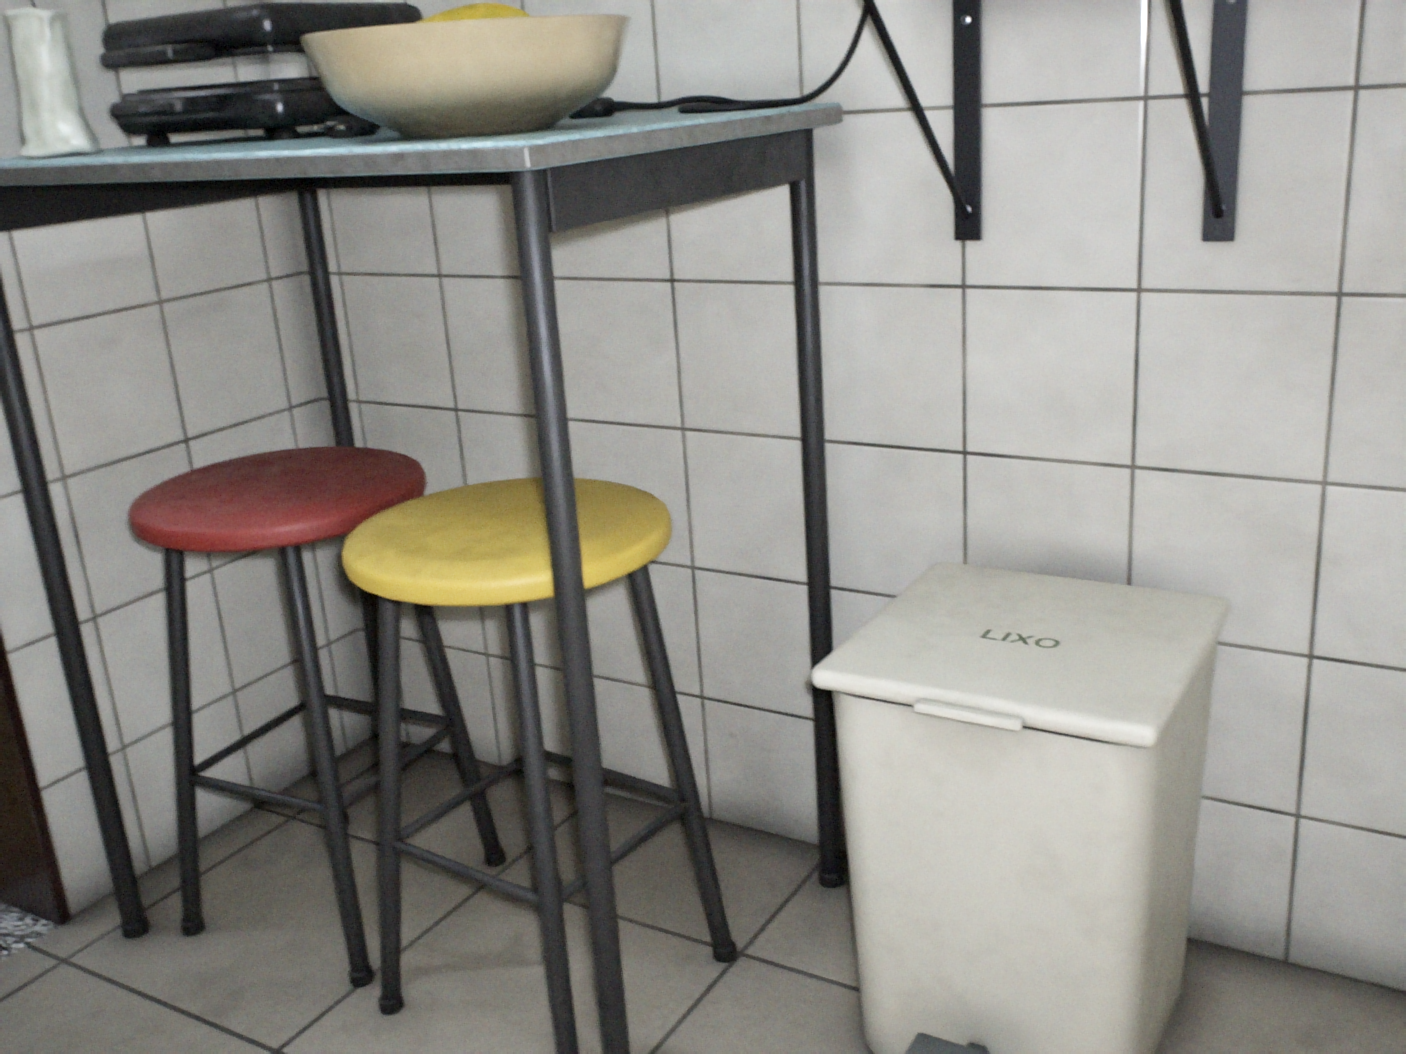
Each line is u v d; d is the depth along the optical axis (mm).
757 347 1319
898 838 1053
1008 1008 1055
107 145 1368
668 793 1248
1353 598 1106
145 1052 1217
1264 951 1239
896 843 1056
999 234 1164
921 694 993
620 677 1539
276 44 1142
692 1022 1208
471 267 1470
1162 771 967
